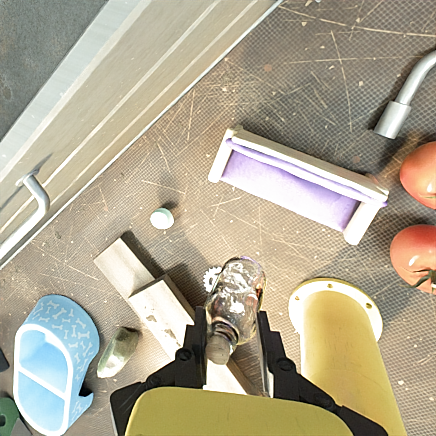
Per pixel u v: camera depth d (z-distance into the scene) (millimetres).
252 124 495
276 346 200
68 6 1214
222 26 362
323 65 443
